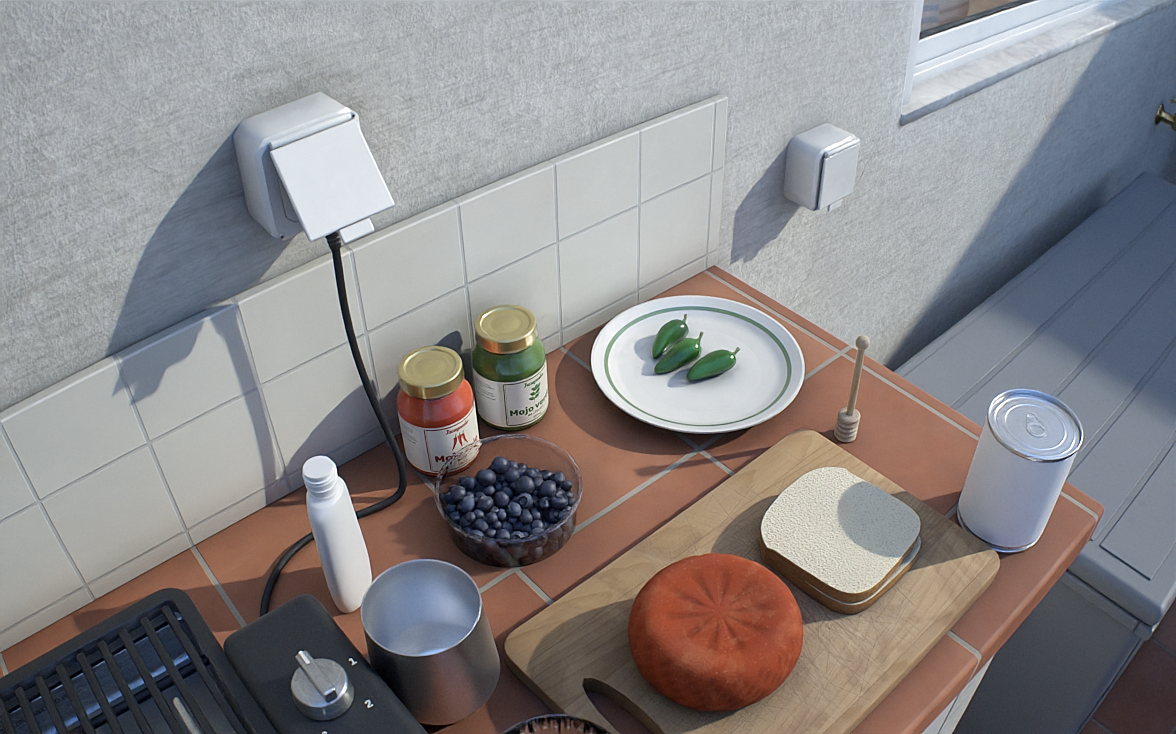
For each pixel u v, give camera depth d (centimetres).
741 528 76.2
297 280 71.7
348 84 67.8
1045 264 162.0
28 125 52.4
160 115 58.8
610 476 83.3
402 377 78.0
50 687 56.9
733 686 60.6
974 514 75.5
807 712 63.1
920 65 129.1
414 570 63.4
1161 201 181.9
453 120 76.0
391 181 74.9
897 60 115.4
